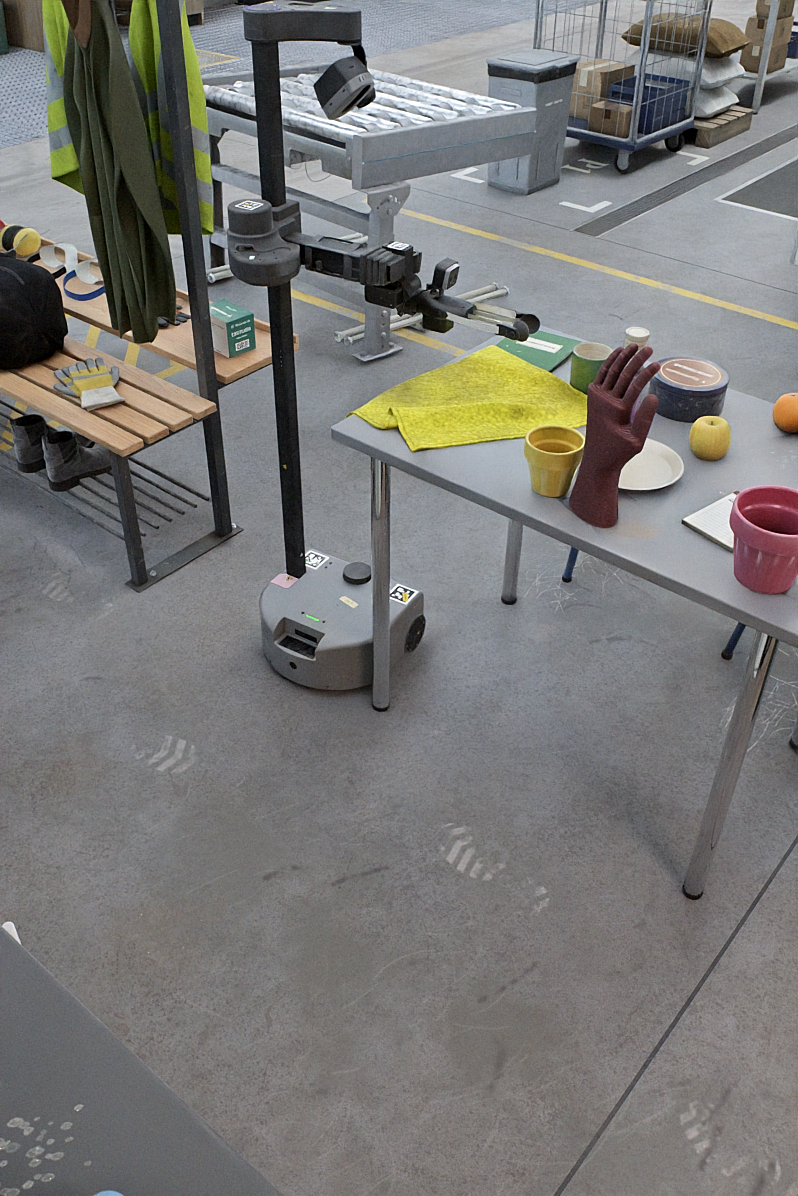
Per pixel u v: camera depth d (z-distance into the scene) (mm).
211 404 2713
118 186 2395
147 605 2767
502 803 2253
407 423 2009
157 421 2667
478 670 2583
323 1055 1806
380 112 3729
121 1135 816
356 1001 1887
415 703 2490
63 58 2567
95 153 2396
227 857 2134
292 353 2257
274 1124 1711
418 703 2490
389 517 2147
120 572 2878
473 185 5567
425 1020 1859
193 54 2380
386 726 2430
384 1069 1787
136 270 2518
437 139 3658
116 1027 1840
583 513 1772
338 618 2481
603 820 2219
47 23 2549
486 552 2968
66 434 2936
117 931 1994
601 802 2258
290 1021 1855
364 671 2470
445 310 2006
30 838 2164
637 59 6301
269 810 2231
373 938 1990
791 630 1559
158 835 2175
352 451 3393
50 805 2234
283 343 2221
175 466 3311
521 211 5247
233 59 7965
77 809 2226
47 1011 898
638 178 5707
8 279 2760
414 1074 1781
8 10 8187
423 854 2146
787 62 7143
